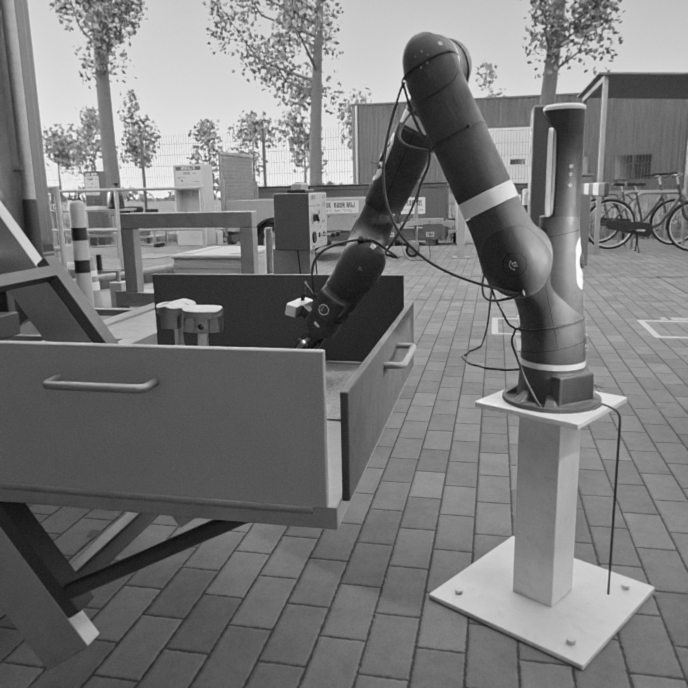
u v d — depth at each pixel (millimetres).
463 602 1605
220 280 1786
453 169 1272
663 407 3004
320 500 947
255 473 959
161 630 1549
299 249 3800
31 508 2173
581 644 1448
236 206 9520
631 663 1407
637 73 9035
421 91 1266
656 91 10517
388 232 1567
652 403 3067
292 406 926
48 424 1017
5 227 1726
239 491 971
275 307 1769
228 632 1537
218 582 1735
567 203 1415
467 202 1276
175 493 994
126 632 1545
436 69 1249
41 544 1231
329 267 8819
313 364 907
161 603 1651
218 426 956
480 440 2667
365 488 2262
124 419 987
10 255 1740
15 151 4456
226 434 956
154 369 959
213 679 1389
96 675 1408
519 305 1514
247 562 1826
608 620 1526
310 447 933
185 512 1016
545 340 1461
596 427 2780
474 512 2077
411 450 2581
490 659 1429
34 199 4499
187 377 951
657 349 4061
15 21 4281
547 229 1440
